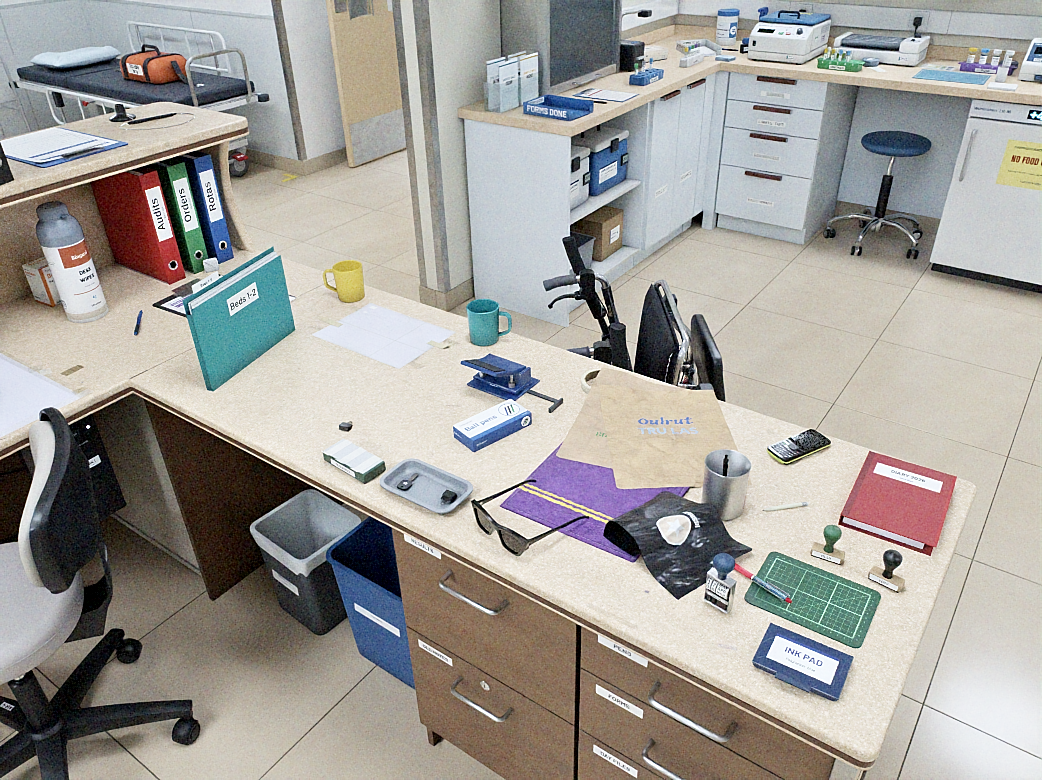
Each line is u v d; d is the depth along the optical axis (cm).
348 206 507.1
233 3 524.3
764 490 149.4
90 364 194.0
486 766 177.3
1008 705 198.9
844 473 153.0
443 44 327.6
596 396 174.5
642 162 387.9
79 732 185.7
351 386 182.9
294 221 487.4
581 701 143.5
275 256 193.7
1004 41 390.5
